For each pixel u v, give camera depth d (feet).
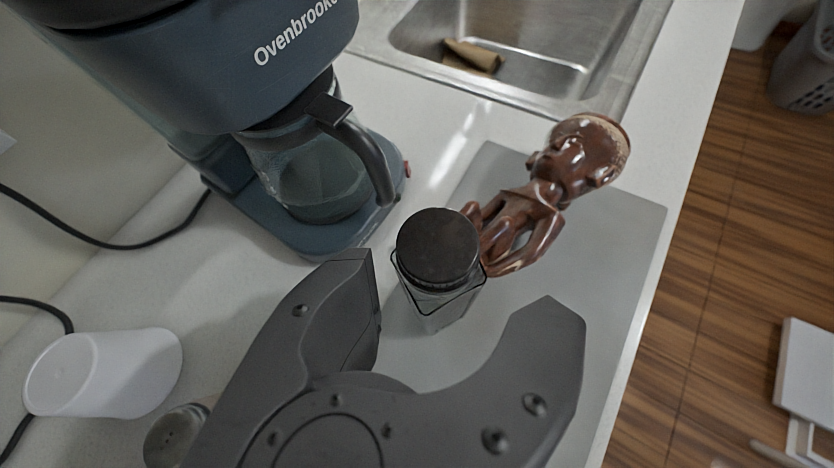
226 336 1.071
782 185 4.128
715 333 3.489
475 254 0.467
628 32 1.486
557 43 2.138
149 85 0.448
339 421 0.251
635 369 3.427
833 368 3.046
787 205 4.008
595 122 0.930
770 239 3.853
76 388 0.796
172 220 1.307
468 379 0.274
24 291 1.136
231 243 1.228
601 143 0.915
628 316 0.947
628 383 3.379
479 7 2.225
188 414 0.651
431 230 0.492
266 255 1.188
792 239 3.824
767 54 5.091
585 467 0.817
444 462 0.223
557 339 0.324
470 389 0.266
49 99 0.974
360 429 0.245
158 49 0.395
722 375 3.317
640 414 3.252
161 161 1.343
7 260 1.058
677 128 1.226
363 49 1.632
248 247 1.211
